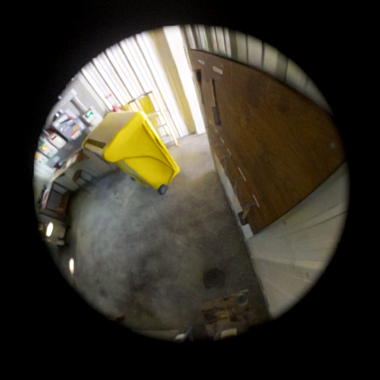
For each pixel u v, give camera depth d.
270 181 0.427
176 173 2.362
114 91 1.647
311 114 0.169
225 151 0.936
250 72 0.274
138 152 1.522
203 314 1.208
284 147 0.287
